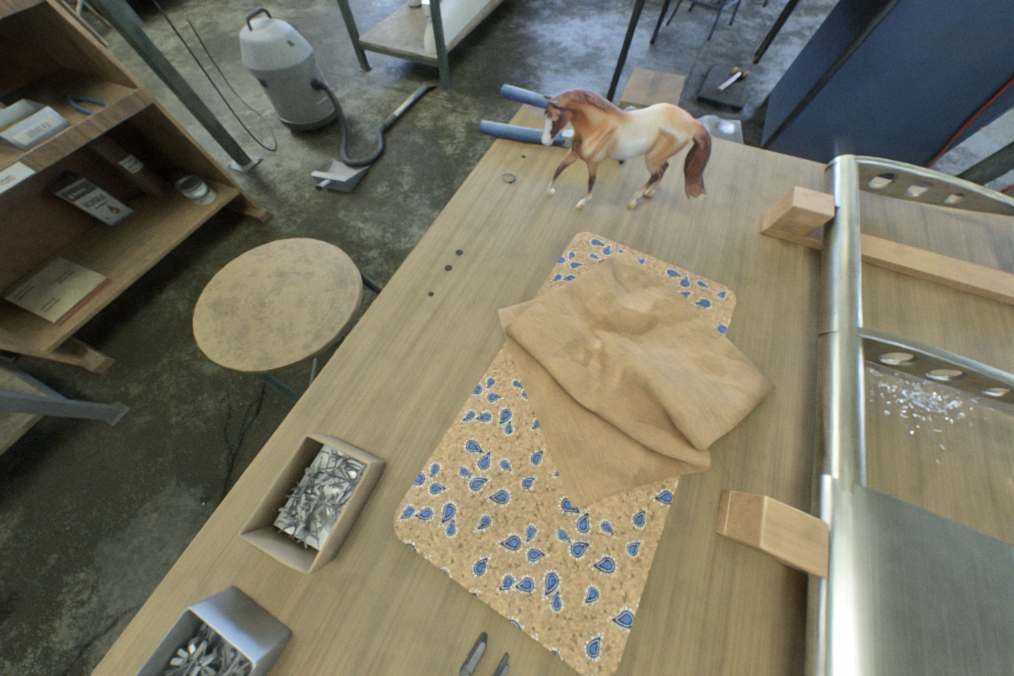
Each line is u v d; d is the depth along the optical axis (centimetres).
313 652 23.3
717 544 26.0
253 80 203.0
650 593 24.7
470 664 21.8
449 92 195.0
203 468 101.5
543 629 23.6
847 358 28.2
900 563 21.2
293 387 113.0
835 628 20.4
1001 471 28.2
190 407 110.2
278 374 115.2
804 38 220.6
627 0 249.8
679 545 26.0
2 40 95.0
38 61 101.8
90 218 126.1
